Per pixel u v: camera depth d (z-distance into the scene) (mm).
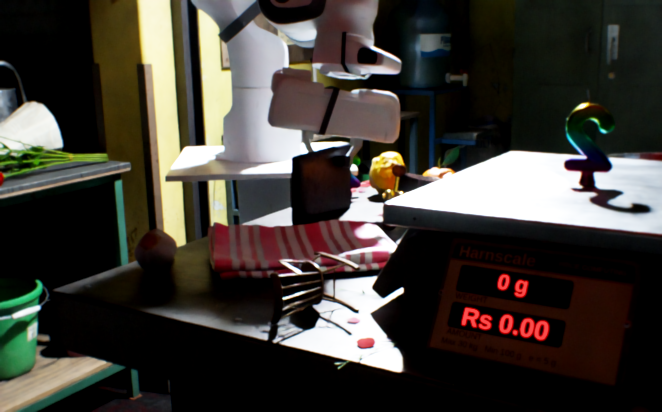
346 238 1041
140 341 832
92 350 879
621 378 590
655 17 3317
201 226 2592
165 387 2552
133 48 2322
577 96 3555
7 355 2277
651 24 3331
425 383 653
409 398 664
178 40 2388
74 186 2236
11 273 2730
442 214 696
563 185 784
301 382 724
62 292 890
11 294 2457
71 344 897
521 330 636
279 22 1190
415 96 3810
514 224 661
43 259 3032
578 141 771
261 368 747
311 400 722
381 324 772
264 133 1496
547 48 3584
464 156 3543
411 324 770
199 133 2512
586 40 3442
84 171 2239
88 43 2652
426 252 723
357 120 1200
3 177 2046
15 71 2476
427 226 706
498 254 668
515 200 723
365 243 1009
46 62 2787
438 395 648
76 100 2747
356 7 1160
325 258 926
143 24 2294
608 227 623
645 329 631
